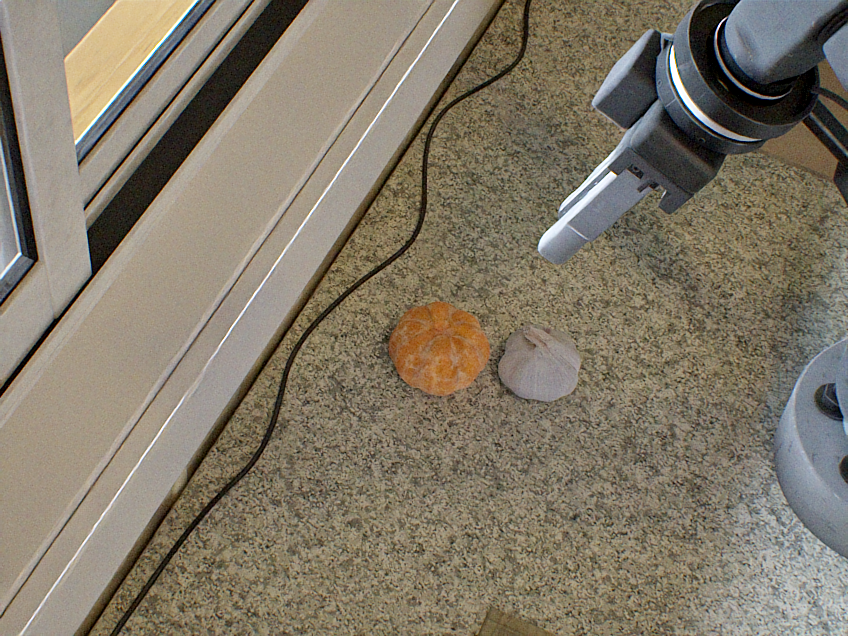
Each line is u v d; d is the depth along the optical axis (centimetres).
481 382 102.0
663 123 73.3
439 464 98.1
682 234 110.8
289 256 92.8
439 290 106.2
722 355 104.8
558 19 123.1
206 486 95.9
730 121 71.3
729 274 109.0
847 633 93.2
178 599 91.3
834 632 93.2
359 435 98.9
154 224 91.7
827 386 96.9
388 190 111.2
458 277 107.0
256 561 93.1
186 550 93.2
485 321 105.0
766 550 96.2
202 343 88.1
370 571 93.3
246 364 93.0
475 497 96.9
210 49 99.3
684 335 105.5
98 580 83.5
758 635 92.7
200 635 90.1
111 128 91.3
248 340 91.6
